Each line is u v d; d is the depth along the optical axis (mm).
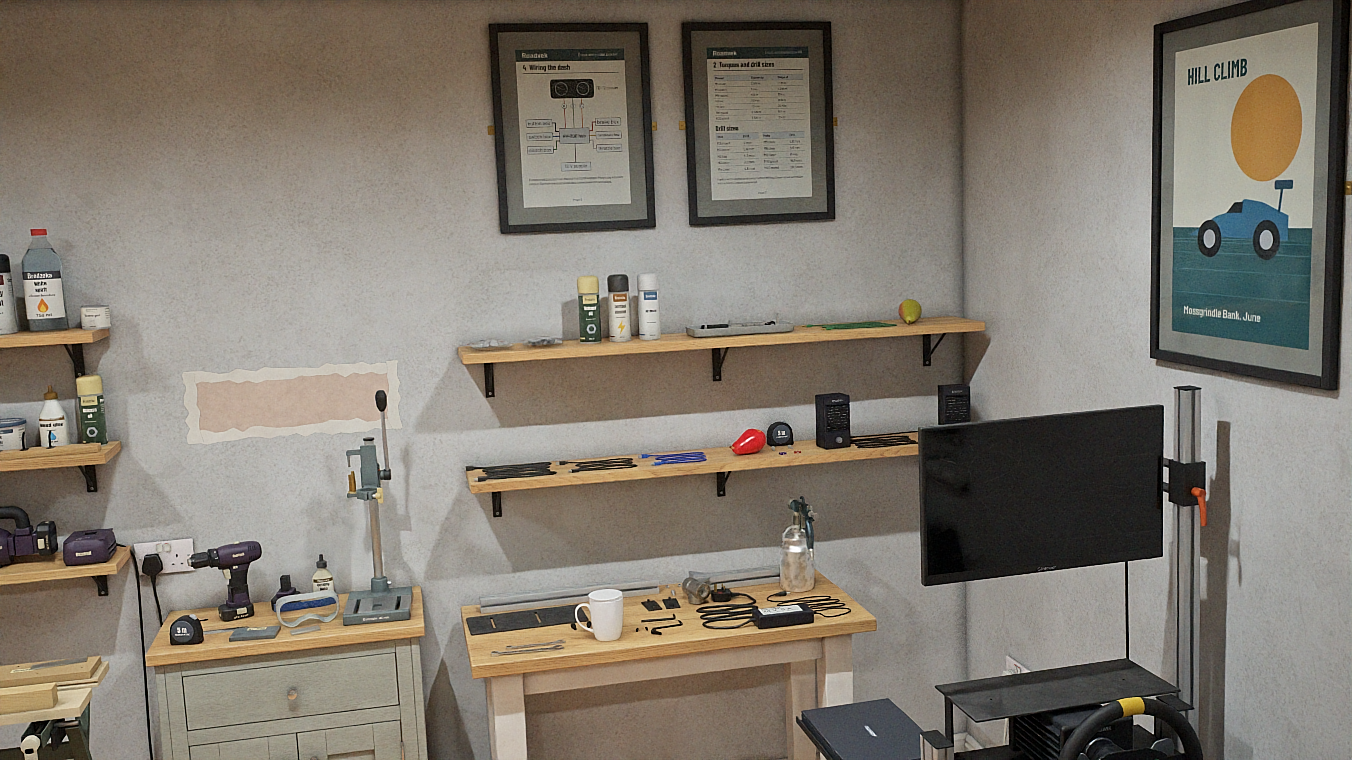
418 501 3441
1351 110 2188
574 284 3464
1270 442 2453
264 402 3316
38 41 3088
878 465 3738
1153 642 2890
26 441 3196
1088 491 2559
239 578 3236
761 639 3161
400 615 3167
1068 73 3077
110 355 3216
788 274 3600
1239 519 2560
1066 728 2398
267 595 3381
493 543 3503
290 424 3338
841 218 3615
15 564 3135
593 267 3470
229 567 3225
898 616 3815
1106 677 2603
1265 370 2426
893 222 3653
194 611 3315
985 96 3507
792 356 3634
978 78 3541
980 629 3774
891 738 2777
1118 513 2582
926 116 3635
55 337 3004
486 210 3385
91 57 3119
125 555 3208
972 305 3676
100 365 3213
